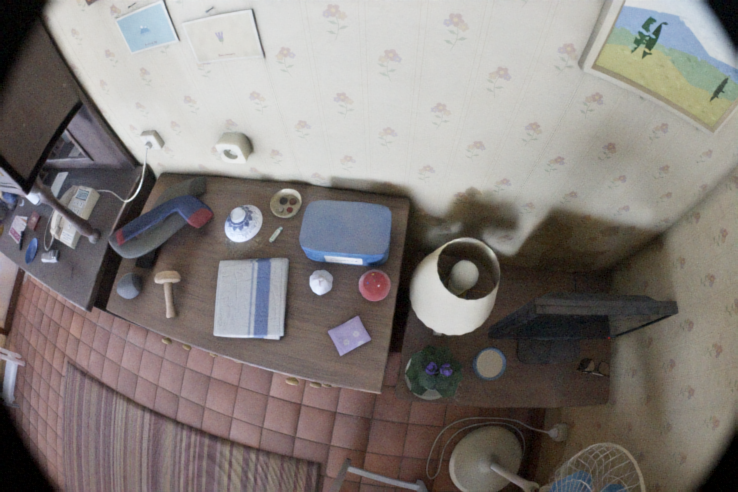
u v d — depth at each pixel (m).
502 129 0.539
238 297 0.668
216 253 0.730
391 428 1.283
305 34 0.423
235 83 0.526
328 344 0.641
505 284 0.930
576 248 0.868
